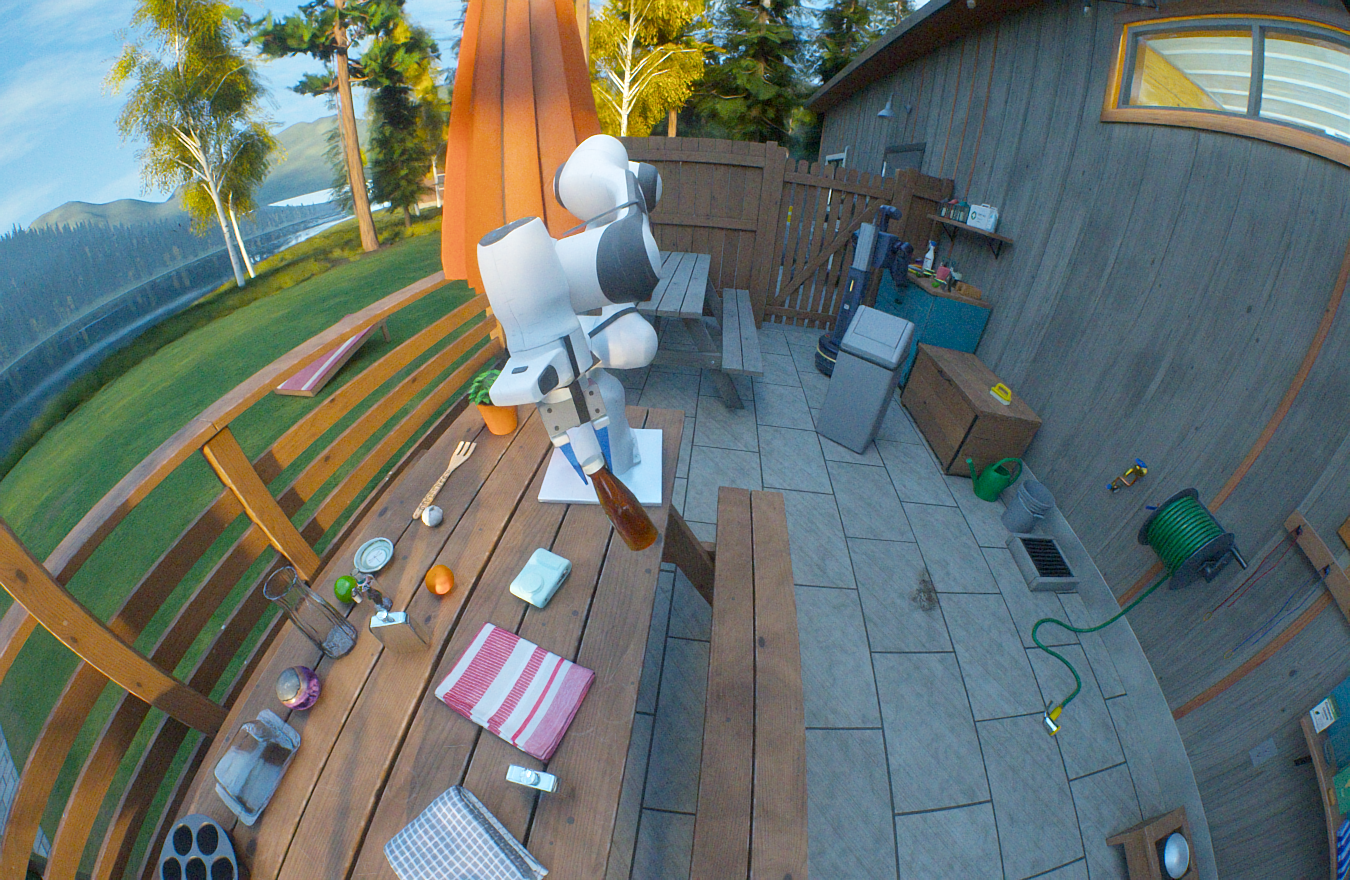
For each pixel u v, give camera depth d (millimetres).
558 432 469
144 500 1625
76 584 981
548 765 496
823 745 1100
